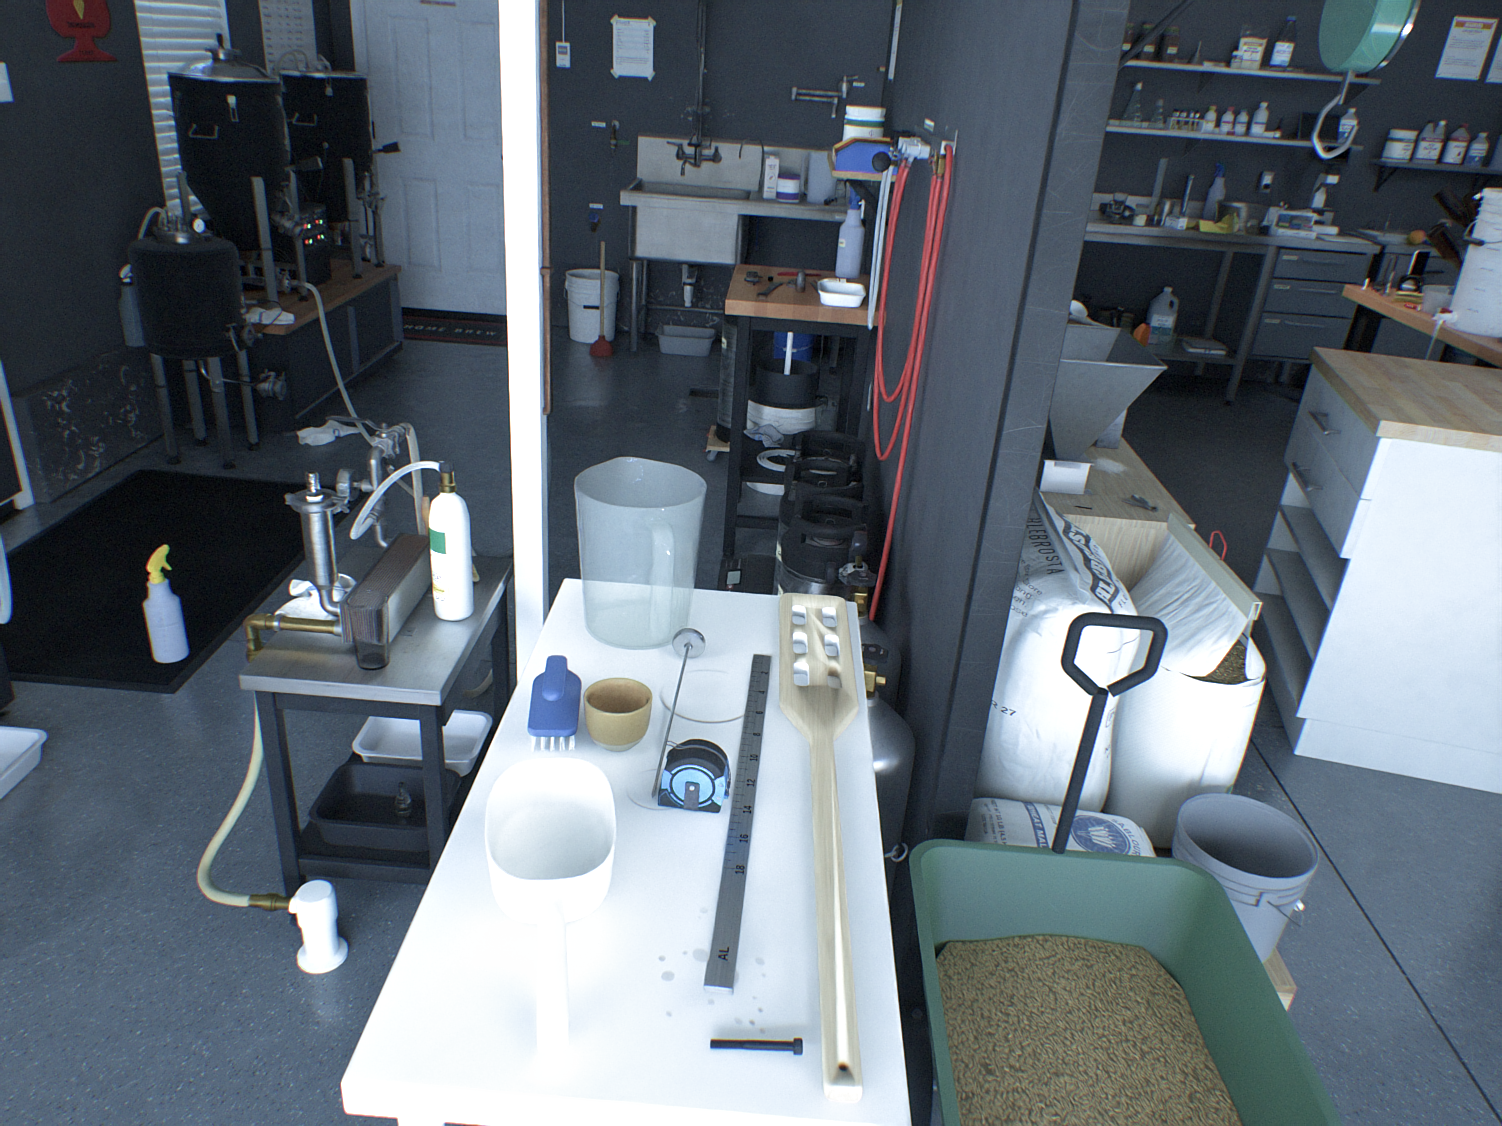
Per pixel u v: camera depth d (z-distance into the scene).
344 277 5.218
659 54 5.900
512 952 0.974
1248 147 5.967
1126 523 2.413
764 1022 0.924
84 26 3.860
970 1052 1.532
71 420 3.873
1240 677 2.152
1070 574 1.931
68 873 2.202
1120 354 2.543
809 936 1.017
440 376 5.478
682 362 6.032
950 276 2.147
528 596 2.296
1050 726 2.085
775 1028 0.919
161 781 2.482
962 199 2.078
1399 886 2.449
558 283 6.459
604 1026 0.909
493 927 1.000
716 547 3.845
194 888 2.189
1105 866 1.714
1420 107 5.842
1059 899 1.734
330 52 5.929
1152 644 1.530
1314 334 5.788
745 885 1.073
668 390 5.531
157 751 2.580
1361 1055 2.011
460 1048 0.879
